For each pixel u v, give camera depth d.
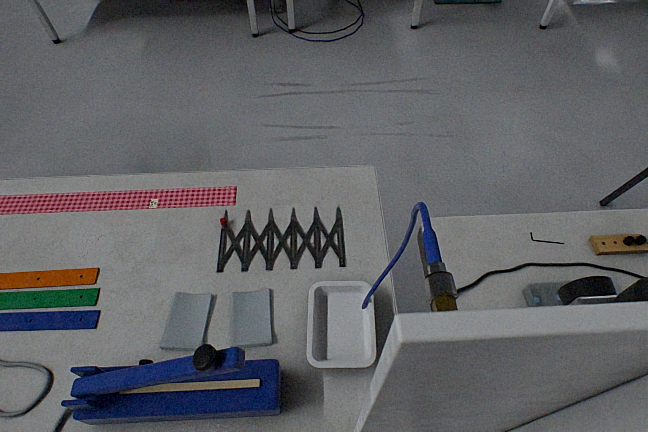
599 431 0.266
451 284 0.368
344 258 0.870
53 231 0.910
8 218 0.929
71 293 0.825
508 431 0.400
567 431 0.301
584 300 0.345
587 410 0.277
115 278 0.847
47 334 0.782
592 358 0.194
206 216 0.932
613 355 0.192
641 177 1.734
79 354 0.761
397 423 0.330
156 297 0.824
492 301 0.915
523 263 0.967
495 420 0.344
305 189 0.975
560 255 0.979
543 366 0.202
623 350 0.186
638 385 0.231
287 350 0.766
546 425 0.330
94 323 0.791
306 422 0.698
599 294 0.353
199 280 0.844
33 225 0.919
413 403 0.263
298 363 0.753
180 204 0.948
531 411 0.315
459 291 0.920
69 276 0.846
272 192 0.970
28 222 0.923
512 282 0.940
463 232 1.015
